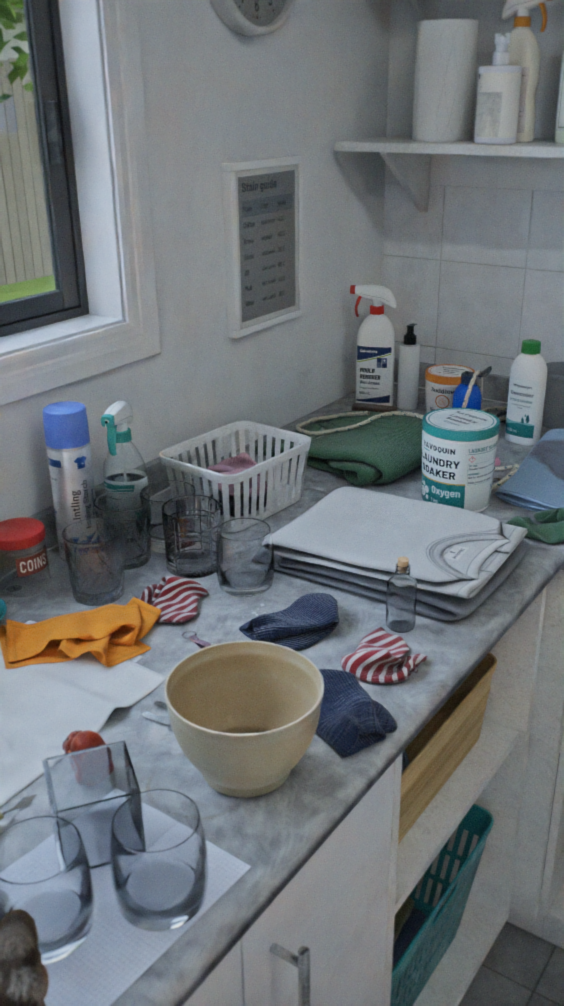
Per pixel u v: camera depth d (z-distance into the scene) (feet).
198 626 4.069
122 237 4.762
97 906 2.676
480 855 5.264
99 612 4.085
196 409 5.630
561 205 6.205
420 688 3.633
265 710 3.341
